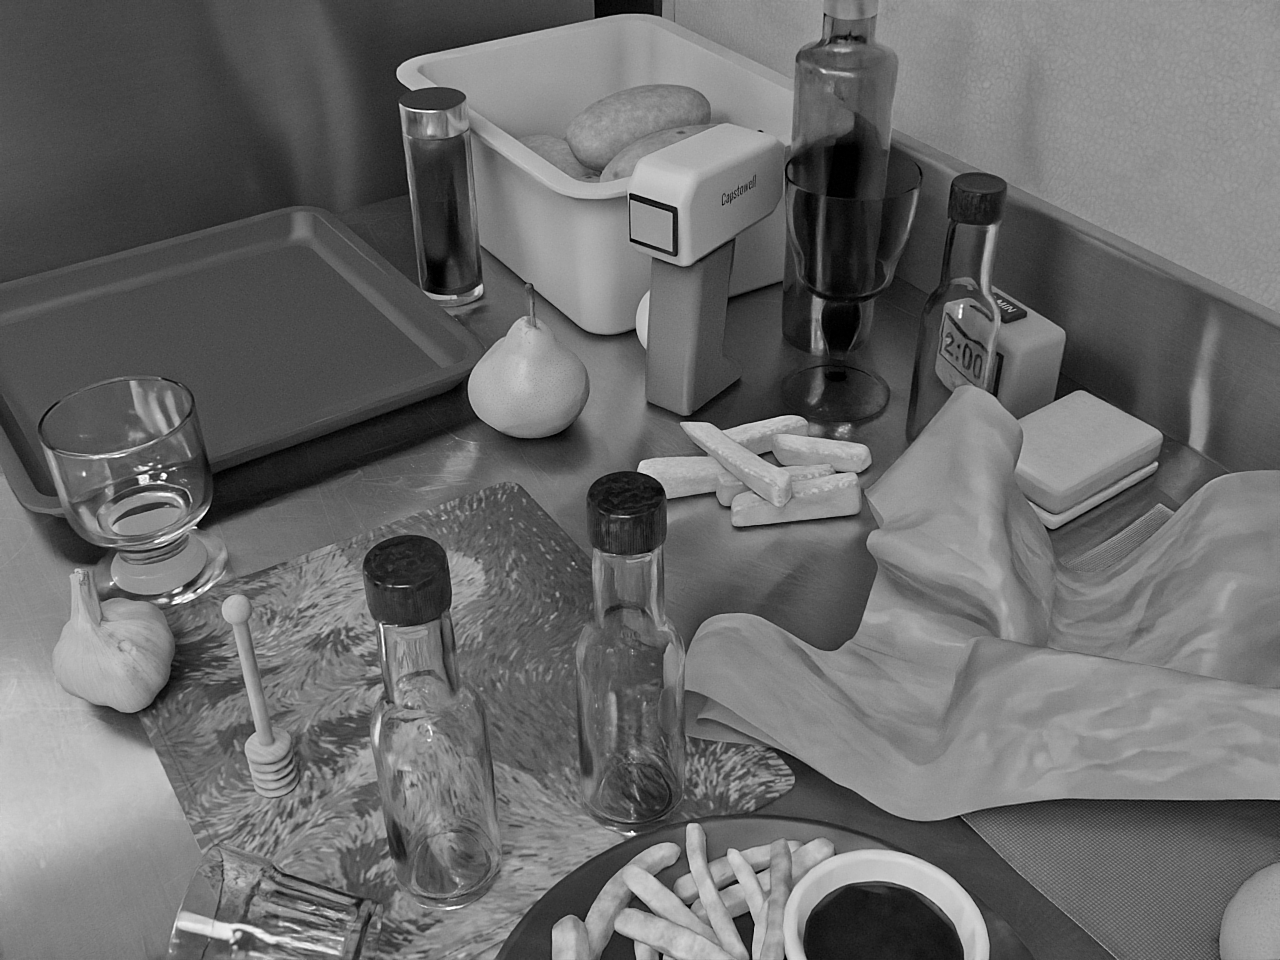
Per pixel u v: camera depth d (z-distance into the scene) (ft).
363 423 2.835
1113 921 1.828
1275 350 2.470
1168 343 2.673
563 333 3.124
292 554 2.490
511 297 3.265
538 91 3.657
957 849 1.935
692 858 1.813
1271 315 2.490
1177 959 1.782
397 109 3.766
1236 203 2.601
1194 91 2.600
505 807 2.001
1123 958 1.784
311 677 2.225
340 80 3.637
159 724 2.145
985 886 1.884
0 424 2.711
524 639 2.291
